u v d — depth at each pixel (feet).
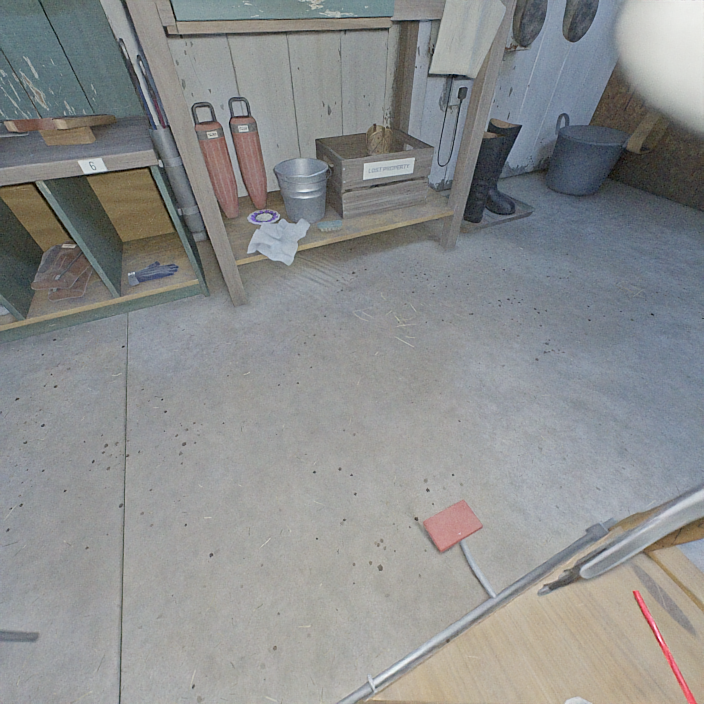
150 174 3.882
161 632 1.778
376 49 4.050
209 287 3.962
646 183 5.792
